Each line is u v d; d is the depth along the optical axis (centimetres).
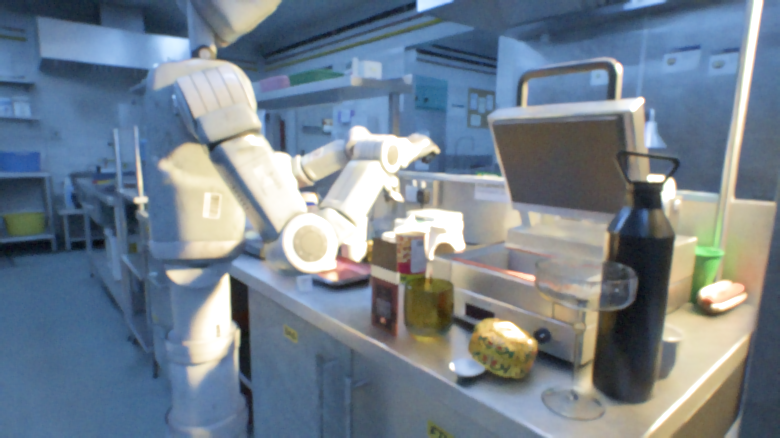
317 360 79.5
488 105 657.4
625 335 51.5
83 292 346.9
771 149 225.4
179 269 67.7
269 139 194.8
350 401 73.1
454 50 590.8
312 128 856.4
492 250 83.9
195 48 68.9
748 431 34.2
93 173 347.0
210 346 72.7
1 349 249.0
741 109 83.7
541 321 62.6
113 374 223.9
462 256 78.7
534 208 84.2
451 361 61.8
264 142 58.4
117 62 461.7
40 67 492.1
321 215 62.0
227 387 76.4
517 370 56.3
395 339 68.7
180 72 62.8
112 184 280.6
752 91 228.9
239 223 68.9
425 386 59.7
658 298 50.3
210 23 68.0
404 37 421.3
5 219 453.9
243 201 58.6
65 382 215.7
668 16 254.2
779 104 221.4
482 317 70.7
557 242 82.5
